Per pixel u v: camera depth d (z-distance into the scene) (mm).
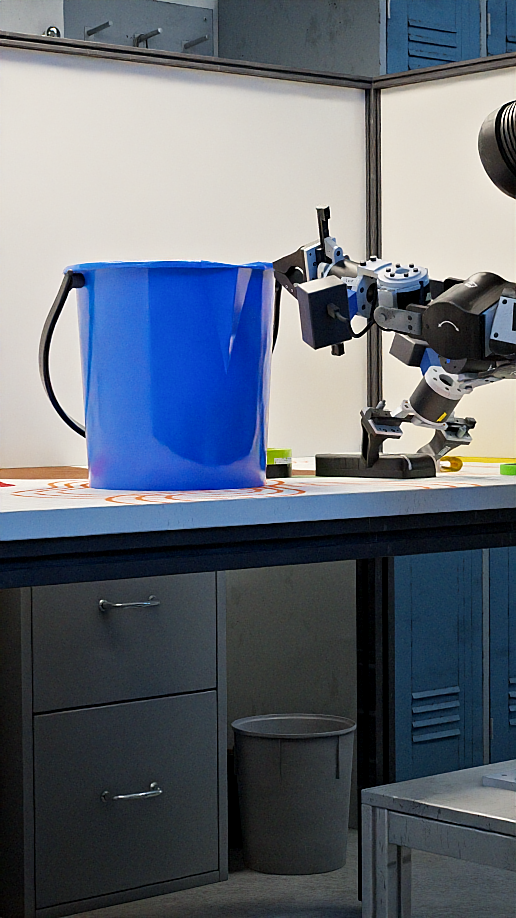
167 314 2347
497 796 2190
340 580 4192
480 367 2543
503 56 3256
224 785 3751
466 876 3777
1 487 2478
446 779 2287
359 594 3500
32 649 3457
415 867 3850
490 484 2452
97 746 3552
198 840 3712
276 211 3385
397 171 3480
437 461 2796
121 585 3579
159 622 3639
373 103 3494
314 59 4201
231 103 3318
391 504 2330
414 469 2617
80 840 3532
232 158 3322
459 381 2549
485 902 3586
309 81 3406
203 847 3720
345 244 3487
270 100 3371
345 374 3494
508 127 2077
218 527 2180
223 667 3742
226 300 2353
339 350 2274
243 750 3823
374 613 3473
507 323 2056
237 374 2381
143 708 3619
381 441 2597
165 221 3236
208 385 2362
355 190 3499
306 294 2135
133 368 2362
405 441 3485
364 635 3499
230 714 4468
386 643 3496
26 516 2009
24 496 2269
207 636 3715
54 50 3071
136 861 3616
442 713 4226
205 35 4298
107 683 3563
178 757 3675
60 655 3494
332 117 3461
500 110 2101
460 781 2274
